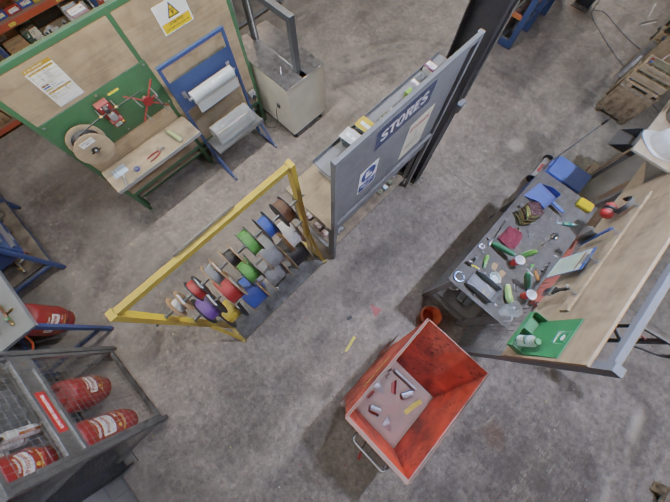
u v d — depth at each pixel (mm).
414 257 3304
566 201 2529
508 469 2678
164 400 2846
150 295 3163
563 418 2808
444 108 2316
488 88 4068
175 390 2874
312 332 3048
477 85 4084
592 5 4593
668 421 2802
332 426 2781
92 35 2001
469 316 2888
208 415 2807
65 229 3398
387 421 2585
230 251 1896
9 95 1901
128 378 2824
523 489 2631
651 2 4619
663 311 3125
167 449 2719
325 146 3763
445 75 1842
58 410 1991
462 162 3694
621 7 4581
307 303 3141
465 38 1996
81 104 2226
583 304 1681
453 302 2930
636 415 2817
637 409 2833
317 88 3386
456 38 1996
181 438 2747
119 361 2876
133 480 2644
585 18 4503
